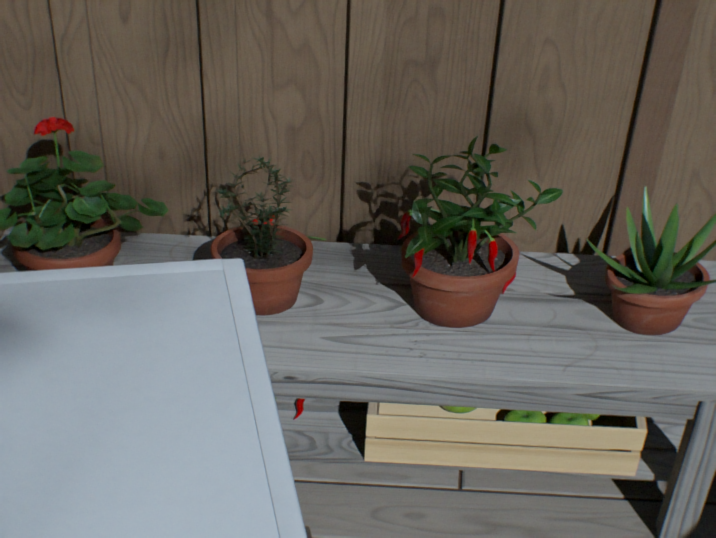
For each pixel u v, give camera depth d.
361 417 2.540
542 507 2.549
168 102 2.329
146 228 2.531
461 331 2.280
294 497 1.595
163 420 1.692
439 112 2.311
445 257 2.249
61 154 2.422
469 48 2.219
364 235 2.491
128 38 2.245
